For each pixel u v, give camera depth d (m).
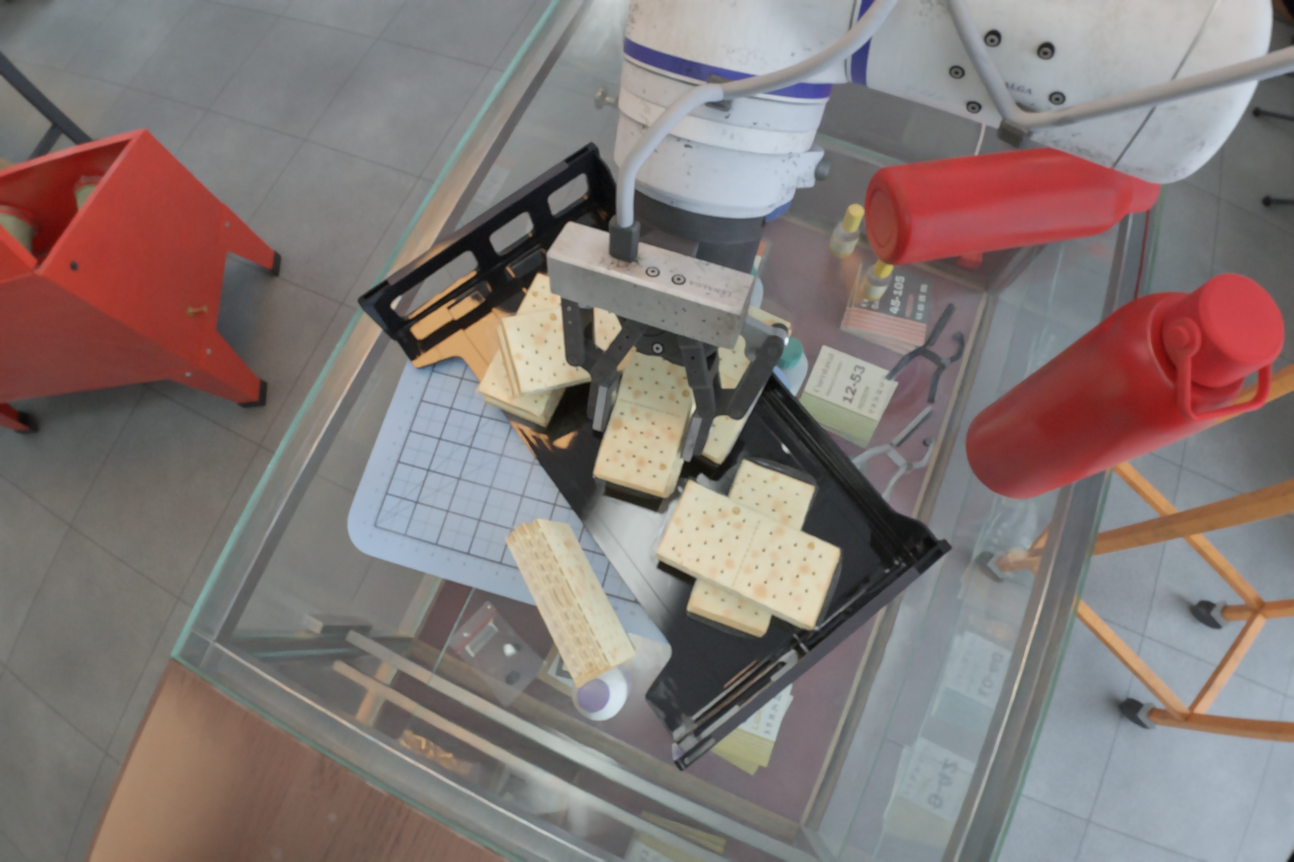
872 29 0.211
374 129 1.776
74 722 1.375
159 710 0.459
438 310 0.520
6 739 1.368
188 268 1.312
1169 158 0.216
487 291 0.523
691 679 0.435
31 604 1.460
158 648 1.415
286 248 1.686
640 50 0.277
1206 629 1.288
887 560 0.452
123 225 1.125
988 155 0.469
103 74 1.949
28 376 1.275
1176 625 1.297
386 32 1.881
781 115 0.277
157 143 1.219
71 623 1.442
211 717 0.456
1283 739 0.832
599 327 0.458
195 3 2.004
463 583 0.471
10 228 1.312
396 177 1.724
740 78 0.263
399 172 1.728
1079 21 0.198
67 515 1.519
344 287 1.640
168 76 1.911
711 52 0.258
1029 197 0.455
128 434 1.568
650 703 0.432
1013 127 0.229
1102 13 0.193
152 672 1.400
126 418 1.581
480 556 0.476
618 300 0.292
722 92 0.257
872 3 0.226
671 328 0.294
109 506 1.518
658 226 0.321
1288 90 1.669
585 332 0.420
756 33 0.252
